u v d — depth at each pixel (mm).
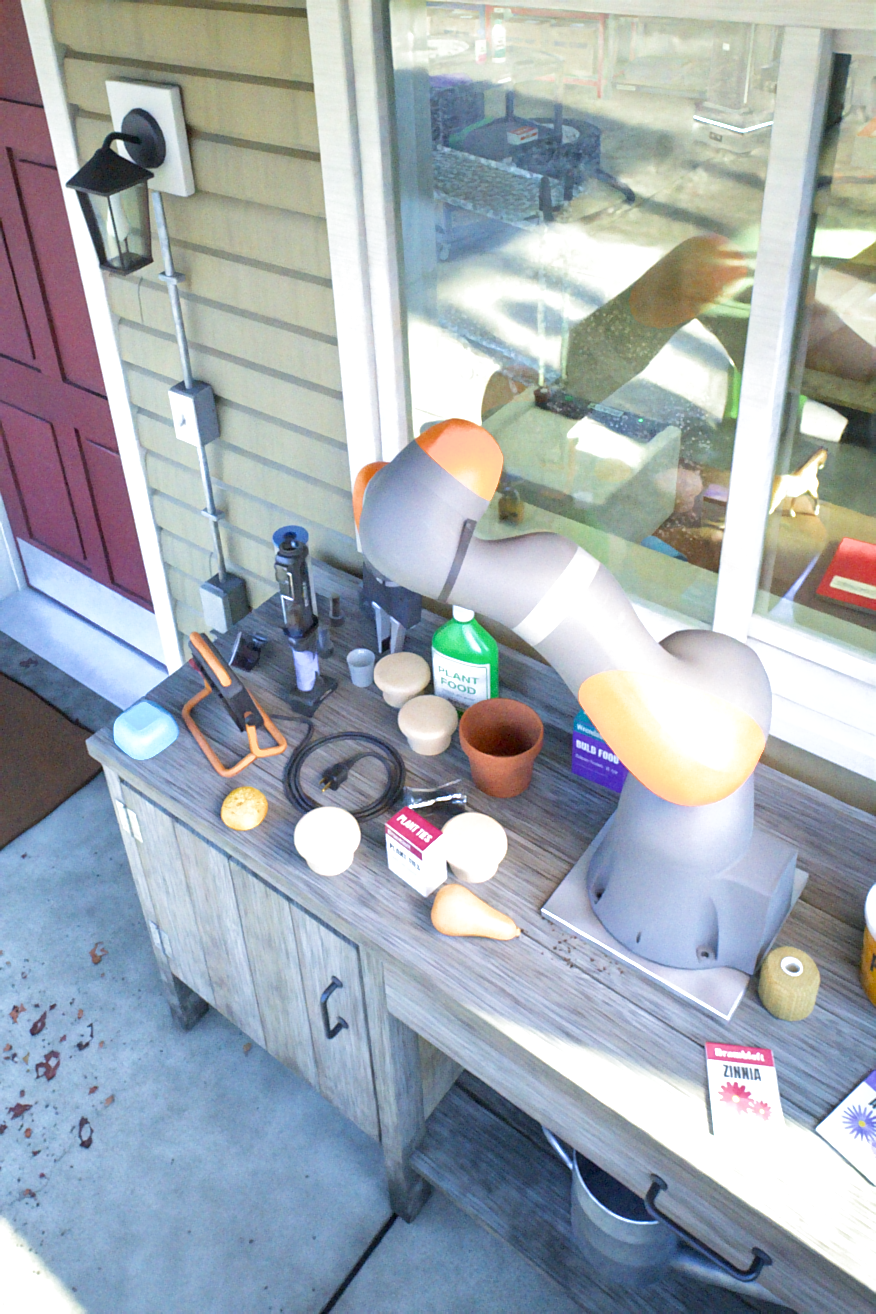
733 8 1304
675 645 1418
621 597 1404
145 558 2842
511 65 5573
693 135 6792
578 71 7862
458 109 6602
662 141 6926
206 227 2092
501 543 1429
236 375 2238
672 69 7445
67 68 2146
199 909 2053
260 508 2405
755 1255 1350
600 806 1782
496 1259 2035
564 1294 1981
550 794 1811
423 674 1980
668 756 1328
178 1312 2013
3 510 3637
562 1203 1910
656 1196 1414
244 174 1957
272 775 1902
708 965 1520
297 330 2071
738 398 4381
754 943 1488
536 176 3991
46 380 3079
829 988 1502
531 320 5098
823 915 1591
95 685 3379
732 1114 1377
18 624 3651
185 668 2138
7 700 3353
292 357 2097
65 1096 2356
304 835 1717
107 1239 2123
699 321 4937
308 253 1944
